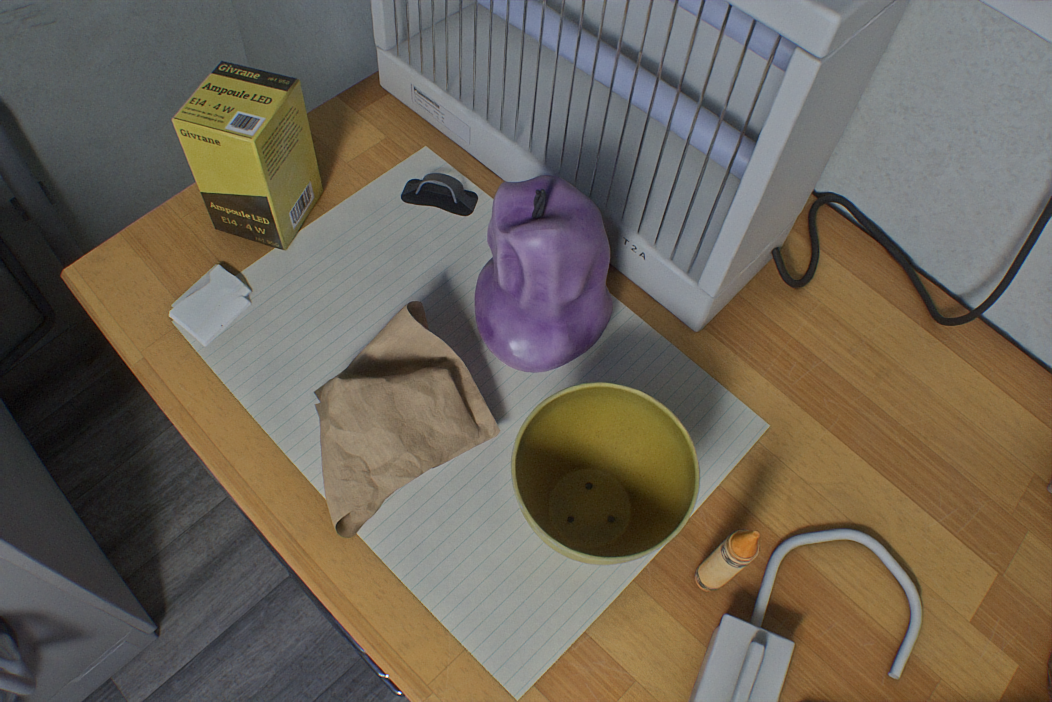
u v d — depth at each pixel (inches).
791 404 20.40
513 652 16.82
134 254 21.84
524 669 16.64
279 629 49.75
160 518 53.08
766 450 19.68
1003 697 16.57
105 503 53.34
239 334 20.61
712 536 18.44
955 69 18.82
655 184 21.77
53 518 42.62
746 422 20.03
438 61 24.01
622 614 17.39
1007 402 20.74
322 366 20.26
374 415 17.91
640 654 16.94
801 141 15.99
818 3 12.67
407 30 22.72
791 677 16.75
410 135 24.69
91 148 48.93
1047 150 18.21
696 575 17.61
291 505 18.32
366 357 19.63
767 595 17.33
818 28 12.87
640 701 16.40
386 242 22.41
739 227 17.51
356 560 17.73
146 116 50.72
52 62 42.89
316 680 48.22
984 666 16.94
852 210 23.91
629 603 17.53
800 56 13.51
